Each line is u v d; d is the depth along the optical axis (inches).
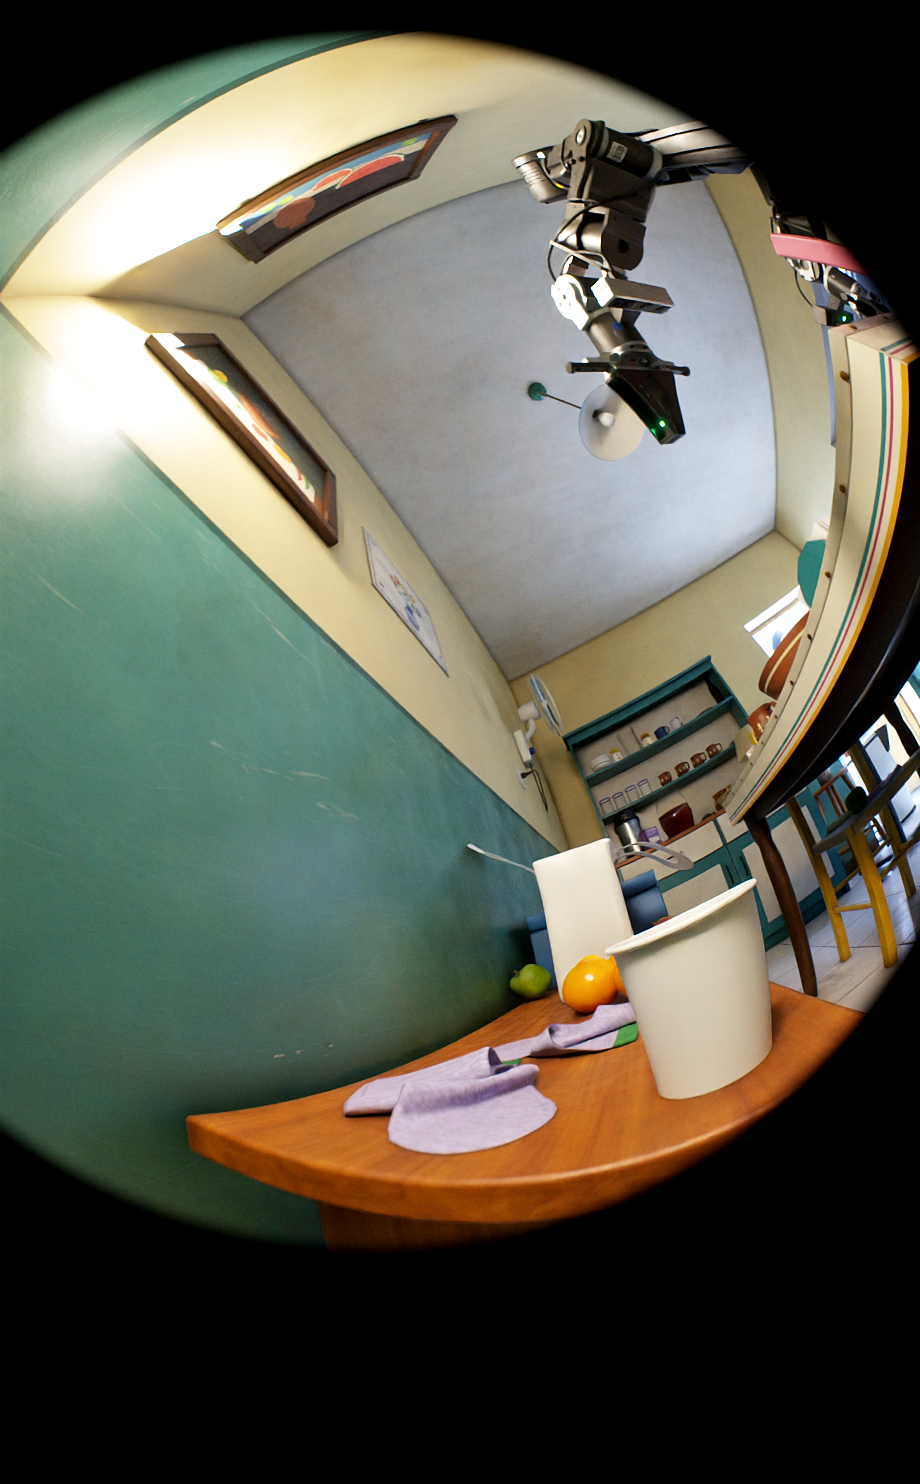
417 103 8.59
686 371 11.36
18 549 8.81
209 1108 4.53
